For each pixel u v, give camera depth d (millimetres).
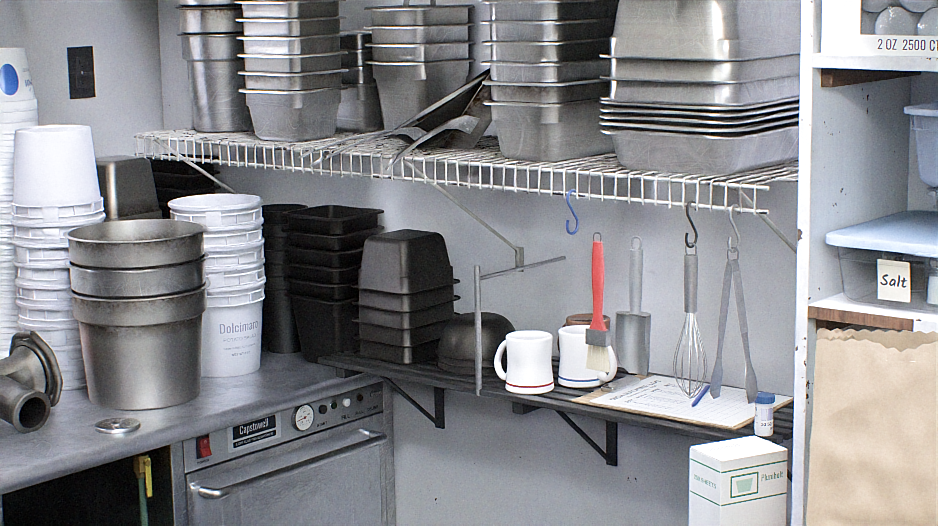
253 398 3170
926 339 2103
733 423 2670
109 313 3041
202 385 3275
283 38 3070
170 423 3005
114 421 2998
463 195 3280
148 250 3024
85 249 3040
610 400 2824
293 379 3311
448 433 3405
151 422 3013
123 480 3128
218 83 3319
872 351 2057
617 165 2700
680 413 2735
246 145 3155
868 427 2060
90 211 3235
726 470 2191
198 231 3108
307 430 3295
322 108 3156
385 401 3468
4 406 2943
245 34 3154
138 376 3076
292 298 3418
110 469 3150
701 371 2979
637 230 3022
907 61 2264
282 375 3345
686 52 2522
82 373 3264
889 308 2387
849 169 2486
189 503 3067
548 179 3137
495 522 3359
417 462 3476
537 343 2878
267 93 3139
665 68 2551
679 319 2993
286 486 3265
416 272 3124
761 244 2858
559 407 2824
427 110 3075
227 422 3077
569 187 3108
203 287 3135
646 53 2568
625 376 3007
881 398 2057
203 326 3312
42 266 3204
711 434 2631
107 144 3720
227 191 3732
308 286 3382
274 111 3140
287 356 3508
